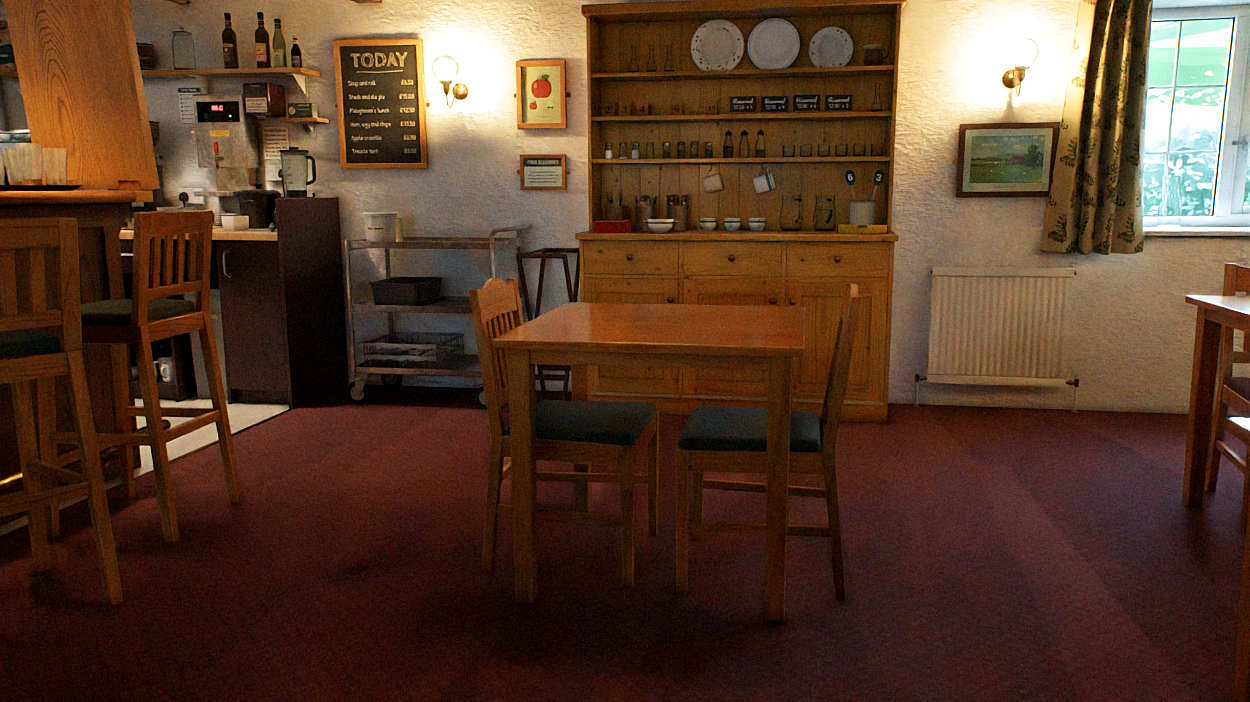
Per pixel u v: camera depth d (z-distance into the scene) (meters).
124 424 3.470
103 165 3.842
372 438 4.344
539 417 2.810
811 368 4.604
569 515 2.753
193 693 2.187
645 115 4.815
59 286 2.509
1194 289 4.672
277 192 5.243
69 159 3.861
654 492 3.095
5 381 2.437
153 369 3.055
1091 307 4.762
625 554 2.715
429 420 4.671
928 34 4.690
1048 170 4.684
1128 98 4.510
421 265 5.341
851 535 3.132
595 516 2.731
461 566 2.887
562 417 2.805
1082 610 2.591
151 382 3.041
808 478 3.735
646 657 2.331
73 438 3.101
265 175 5.415
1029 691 2.182
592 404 2.954
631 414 2.867
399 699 2.150
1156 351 4.746
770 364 2.394
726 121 4.902
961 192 4.754
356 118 5.254
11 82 5.493
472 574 2.828
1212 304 3.157
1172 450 4.125
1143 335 4.745
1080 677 2.245
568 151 5.094
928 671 2.267
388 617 2.554
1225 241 4.617
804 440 2.602
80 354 2.571
